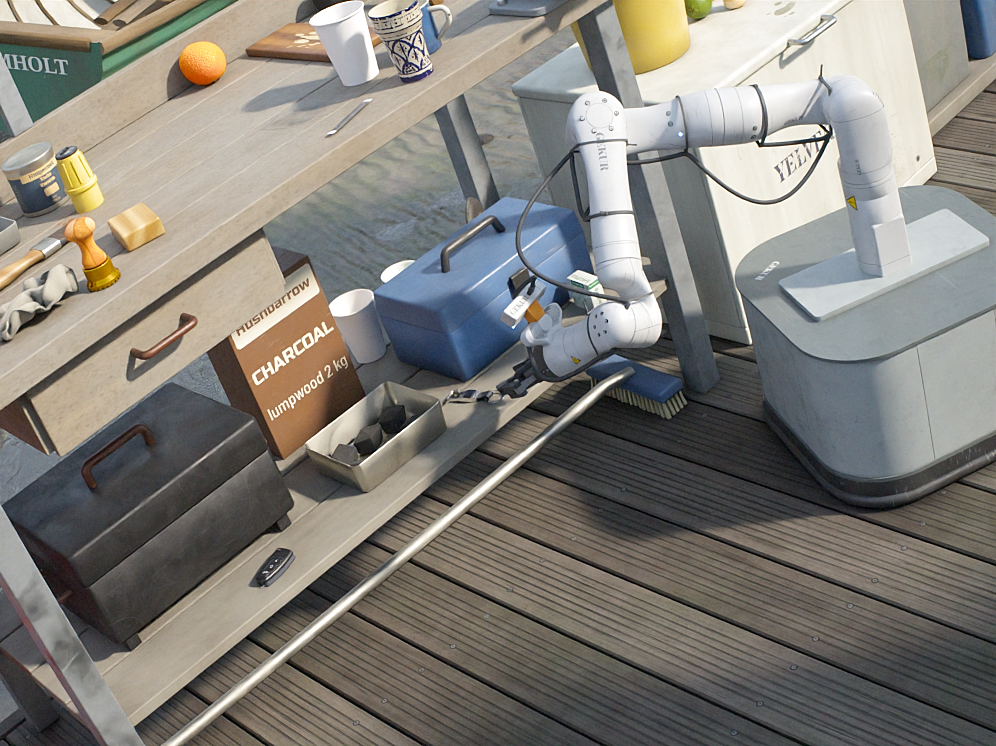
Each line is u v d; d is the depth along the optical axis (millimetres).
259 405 2641
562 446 2918
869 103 2287
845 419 2391
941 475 2428
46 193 2374
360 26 2337
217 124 2453
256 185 2174
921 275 2427
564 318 2776
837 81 2337
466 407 2643
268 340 2621
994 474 2422
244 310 2203
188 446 2414
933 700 2084
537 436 2840
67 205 2387
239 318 2201
